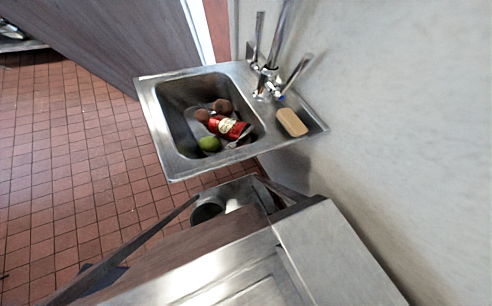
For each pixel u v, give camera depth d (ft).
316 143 0.813
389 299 0.452
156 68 3.193
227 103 1.071
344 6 0.378
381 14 0.324
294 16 0.406
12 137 3.305
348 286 0.458
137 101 4.030
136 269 0.659
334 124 0.618
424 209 0.454
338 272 0.471
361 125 0.506
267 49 0.787
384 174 0.520
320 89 0.591
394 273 0.763
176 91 1.016
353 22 0.378
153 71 3.245
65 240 2.591
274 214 0.596
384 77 0.377
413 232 0.532
